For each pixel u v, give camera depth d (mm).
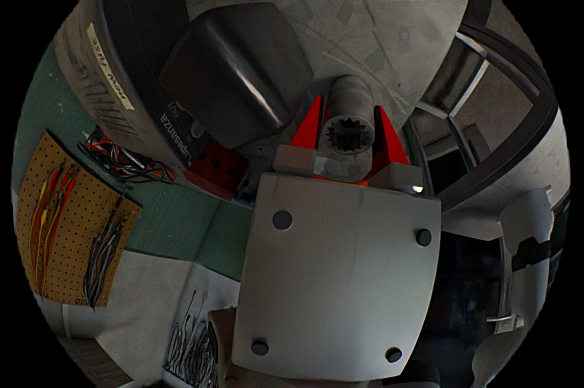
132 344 283
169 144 98
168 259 591
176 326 556
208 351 544
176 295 654
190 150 124
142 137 97
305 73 74
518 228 108
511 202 136
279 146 67
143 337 363
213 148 187
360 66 78
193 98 54
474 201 188
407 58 62
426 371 53
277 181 51
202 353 542
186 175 184
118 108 68
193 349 545
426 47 51
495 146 592
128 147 128
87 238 208
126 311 316
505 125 438
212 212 940
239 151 197
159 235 525
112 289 278
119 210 322
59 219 123
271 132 62
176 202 605
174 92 52
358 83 79
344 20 58
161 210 523
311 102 113
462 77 446
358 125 81
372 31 58
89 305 145
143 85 59
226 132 69
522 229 96
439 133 790
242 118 59
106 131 110
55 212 107
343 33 64
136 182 306
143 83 59
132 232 388
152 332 430
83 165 196
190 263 778
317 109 79
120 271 327
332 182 50
